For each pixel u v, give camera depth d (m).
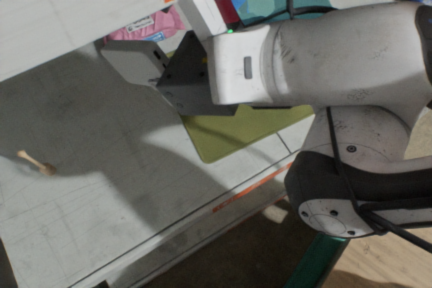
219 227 1.139
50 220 0.687
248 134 0.740
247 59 0.340
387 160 0.329
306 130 0.744
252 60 0.346
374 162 0.309
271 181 1.188
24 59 0.162
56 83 0.787
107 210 0.692
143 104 0.768
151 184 0.708
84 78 0.791
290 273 1.279
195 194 0.700
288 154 0.727
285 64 0.338
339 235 0.345
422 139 1.446
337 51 0.306
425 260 0.722
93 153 0.731
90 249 0.668
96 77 0.791
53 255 0.666
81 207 0.694
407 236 0.277
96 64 0.803
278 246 1.310
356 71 0.302
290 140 0.736
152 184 0.708
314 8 0.355
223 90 0.333
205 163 0.721
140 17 0.176
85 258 0.663
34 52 0.161
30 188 0.709
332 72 0.312
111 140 0.741
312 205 0.328
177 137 0.741
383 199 0.293
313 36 0.322
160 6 0.177
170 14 0.805
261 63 0.349
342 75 0.309
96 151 0.733
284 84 0.346
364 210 0.293
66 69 0.799
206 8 0.355
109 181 0.711
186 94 0.420
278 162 0.737
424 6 0.294
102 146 0.736
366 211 0.293
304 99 0.357
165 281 1.275
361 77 0.302
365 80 0.302
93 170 0.719
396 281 0.710
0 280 0.801
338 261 0.722
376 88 0.304
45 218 0.688
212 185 0.706
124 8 0.166
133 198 0.699
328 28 0.315
